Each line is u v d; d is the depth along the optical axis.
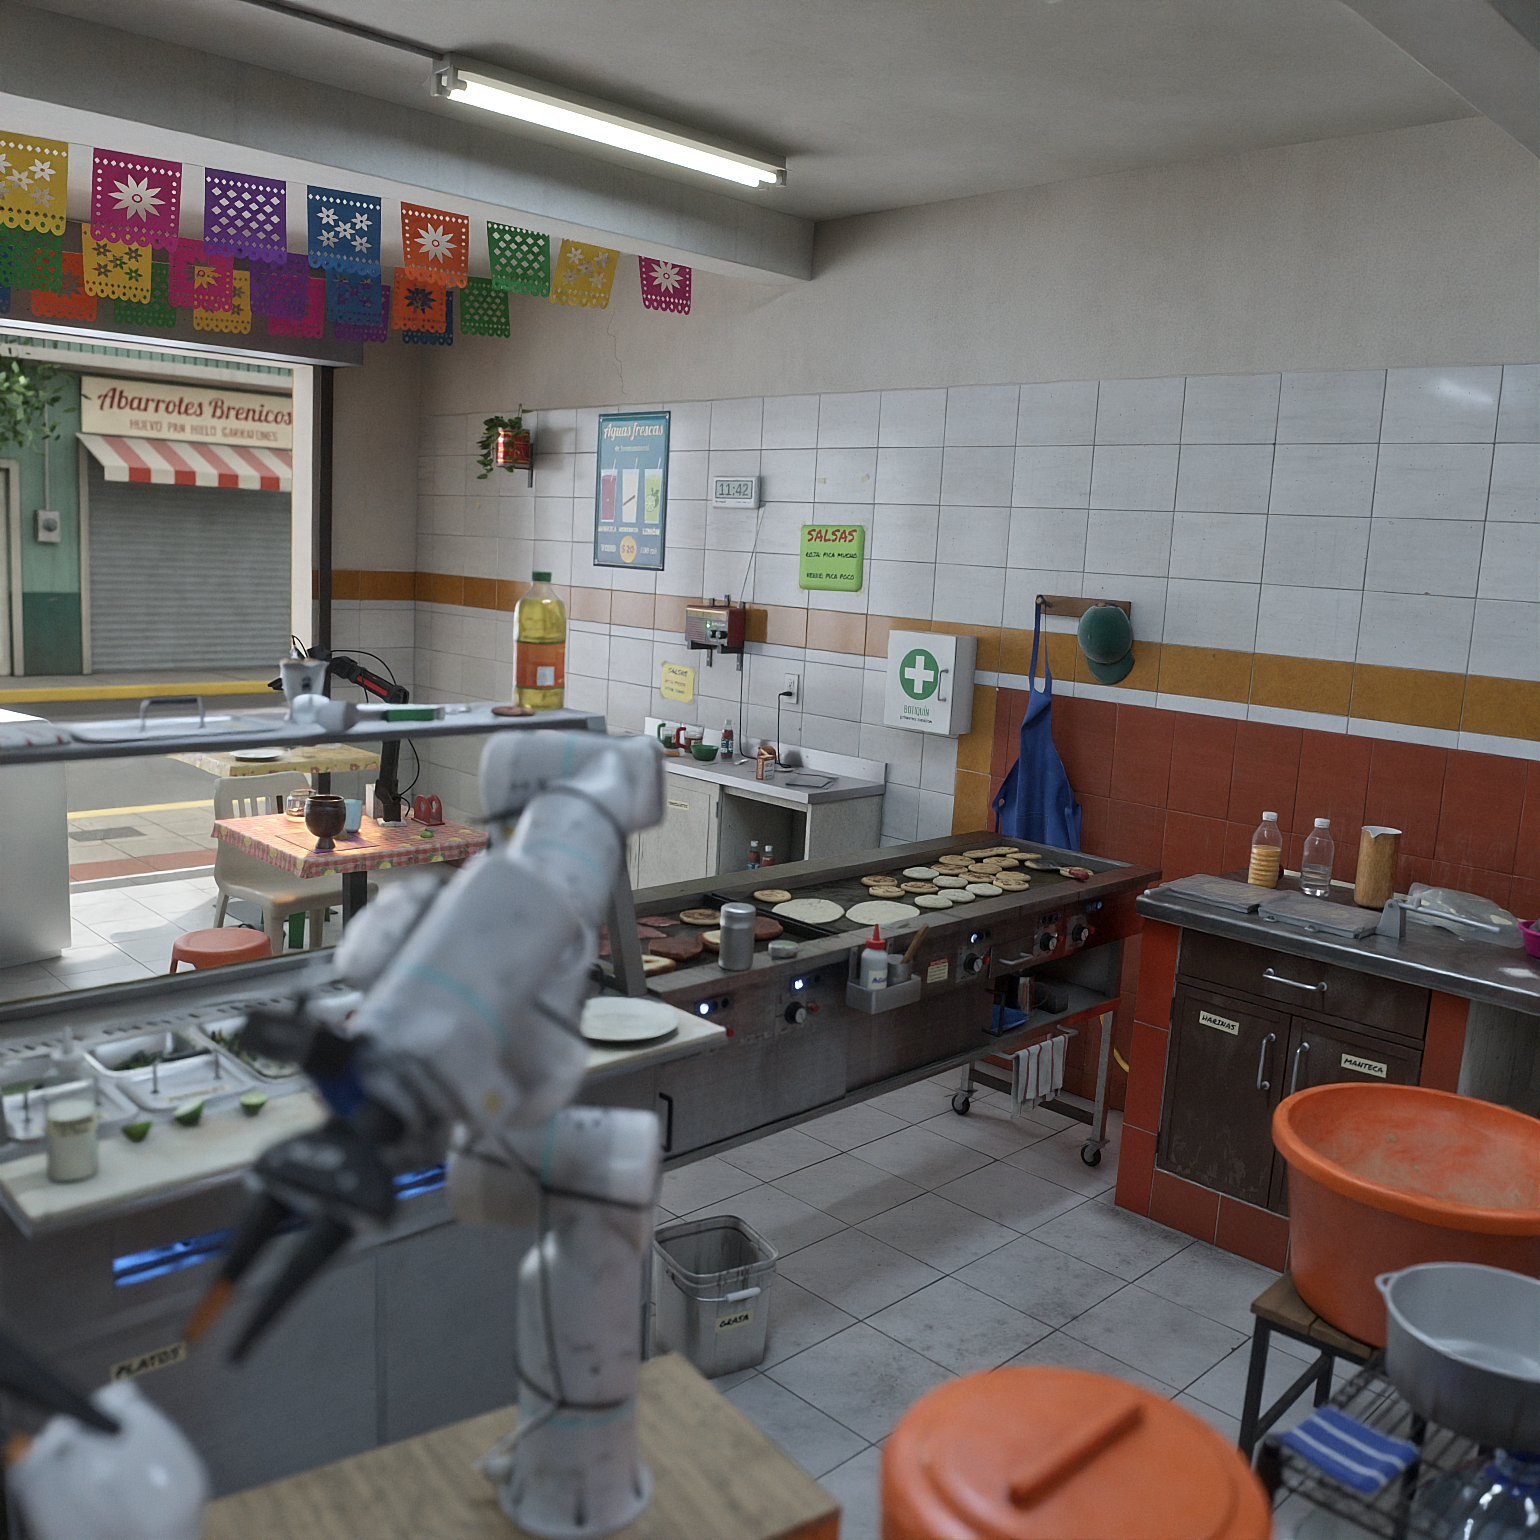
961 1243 3.612
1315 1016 3.417
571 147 4.370
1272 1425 2.696
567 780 1.411
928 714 4.849
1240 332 4.063
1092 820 4.550
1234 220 4.046
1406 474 3.747
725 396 5.646
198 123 3.605
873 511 5.121
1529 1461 1.681
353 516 7.151
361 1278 2.228
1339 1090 2.796
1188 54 3.263
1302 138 3.839
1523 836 3.602
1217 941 3.594
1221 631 4.174
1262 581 4.069
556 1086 1.115
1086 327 4.432
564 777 1.411
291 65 3.677
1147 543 4.329
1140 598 4.362
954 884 3.701
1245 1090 3.571
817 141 4.171
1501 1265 2.305
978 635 4.823
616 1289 1.358
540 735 1.447
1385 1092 2.811
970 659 4.814
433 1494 1.422
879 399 5.059
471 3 3.189
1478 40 2.493
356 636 7.259
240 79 3.662
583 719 2.623
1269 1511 1.146
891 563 5.078
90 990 2.404
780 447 5.435
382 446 7.205
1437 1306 1.938
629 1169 1.332
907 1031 3.310
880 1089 3.233
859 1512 2.559
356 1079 0.914
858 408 5.134
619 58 3.523
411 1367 2.353
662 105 3.897
